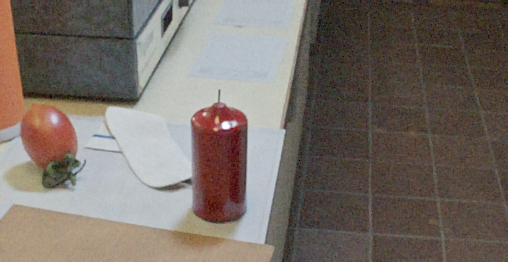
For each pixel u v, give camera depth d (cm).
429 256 223.5
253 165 86.8
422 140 281.9
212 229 76.4
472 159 270.8
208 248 73.2
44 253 71.7
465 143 280.5
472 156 272.6
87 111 97.3
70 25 94.6
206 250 72.9
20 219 76.2
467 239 230.8
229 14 126.8
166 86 103.7
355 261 221.2
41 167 82.7
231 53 113.3
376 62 340.2
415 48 354.7
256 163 87.2
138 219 77.5
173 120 95.7
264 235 75.7
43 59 97.0
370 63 339.3
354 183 256.6
